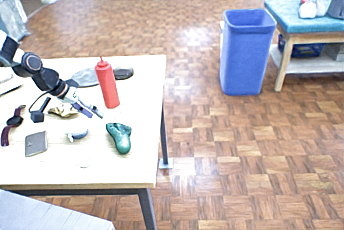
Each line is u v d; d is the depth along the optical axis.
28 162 0.714
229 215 1.371
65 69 1.140
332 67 2.154
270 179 1.540
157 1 4.700
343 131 1.833
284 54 2.033
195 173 1.599
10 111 0.908
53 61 1.208
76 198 1.495
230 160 1.669
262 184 1.515
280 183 1.514
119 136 0.716
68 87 0.597
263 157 1.677
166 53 2.966
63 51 3.138
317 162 1.625
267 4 2.268
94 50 3.120
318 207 1.385
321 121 1.927
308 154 1.680
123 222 1.366
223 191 1.489
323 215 1.348
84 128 0.769
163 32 3.484
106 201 1.471
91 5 4.685
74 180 0.658
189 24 3.683
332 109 2.033
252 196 1.455
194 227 1.328
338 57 2.211
